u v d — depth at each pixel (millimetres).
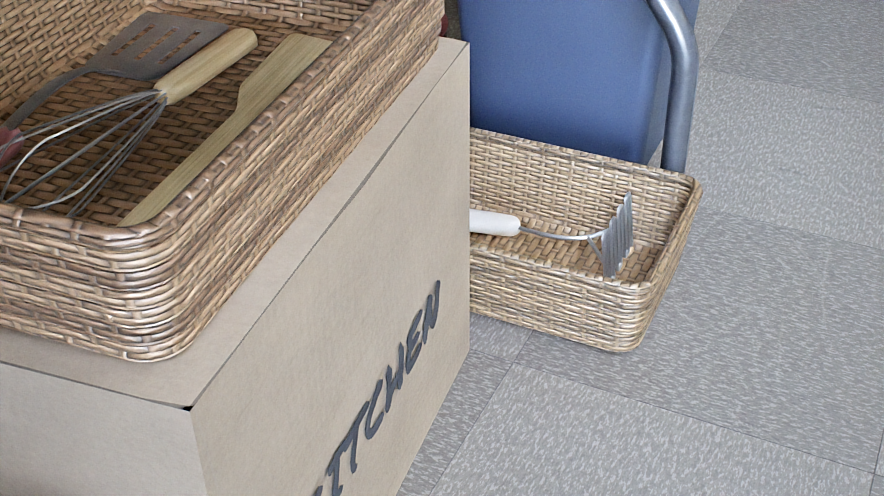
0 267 508
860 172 1210
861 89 1359
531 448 891
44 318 524
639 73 1110
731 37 1480
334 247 636
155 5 846
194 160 658
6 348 543
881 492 849
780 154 1242
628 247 1084
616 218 1029
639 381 951
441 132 790
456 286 902
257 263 580
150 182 649
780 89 1362
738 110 1323
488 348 988
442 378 917
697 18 1529
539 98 1181
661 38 1084
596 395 938
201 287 522
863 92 1353
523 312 989
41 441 566
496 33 1154
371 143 693
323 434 681
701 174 1211
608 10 1082
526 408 927
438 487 860
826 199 1169
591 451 887
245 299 570
